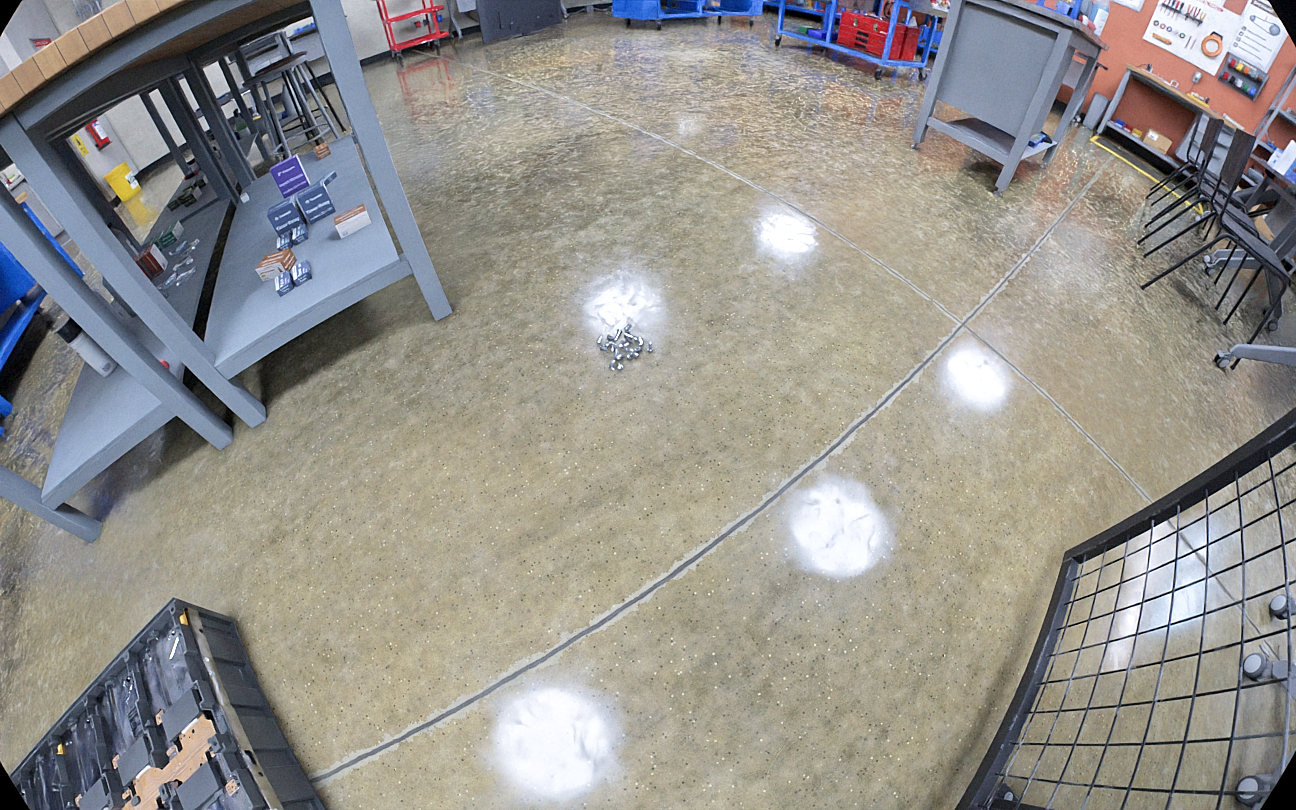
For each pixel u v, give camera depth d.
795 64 2.823
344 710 0.535
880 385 0.915
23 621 0.467
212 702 0.407
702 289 1.103
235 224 1.149
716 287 1.108
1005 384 0.911
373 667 0.585
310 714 0.521
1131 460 0.756
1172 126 2.425
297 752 0.478
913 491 0.762
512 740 0.534
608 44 3.259
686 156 1.598
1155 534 0.633
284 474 0.800
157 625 0.448
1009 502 0.730
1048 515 0.702
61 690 0.409
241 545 0.694
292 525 0.730
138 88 0.568
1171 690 0.431
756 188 1.436
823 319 1.038
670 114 1.923
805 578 0.681
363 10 3.733
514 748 0.527
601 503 0.773
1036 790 0.406
